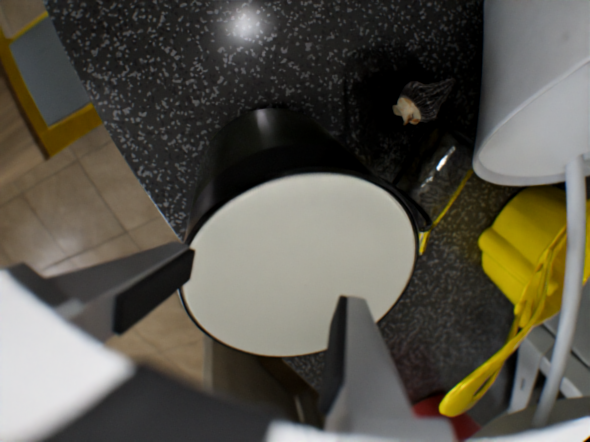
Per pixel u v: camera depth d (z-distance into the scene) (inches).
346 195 3.69
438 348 10.24
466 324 10.23
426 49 7.67
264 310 3.83
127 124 6.78
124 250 43.70
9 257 40.49
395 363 9.92
